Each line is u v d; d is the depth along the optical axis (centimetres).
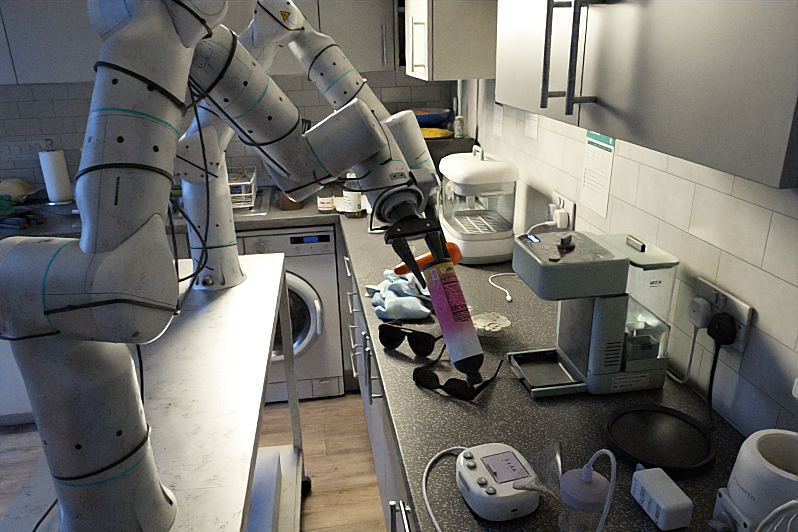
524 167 202.6
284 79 281.9
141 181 69.2
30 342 68.7
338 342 272.1
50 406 71.0
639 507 90.6
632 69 74.3
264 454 195.6
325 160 106.5
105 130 68.7
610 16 78.5
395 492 152.1
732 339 104.7
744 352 104.4
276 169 105.9
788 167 52.0
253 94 93.0
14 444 255.3
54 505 86.4
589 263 107.6
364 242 211.4
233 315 148.9
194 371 124.0
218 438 102.8
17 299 66.4
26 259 67.2
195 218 158.7
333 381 279.1
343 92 148.1
